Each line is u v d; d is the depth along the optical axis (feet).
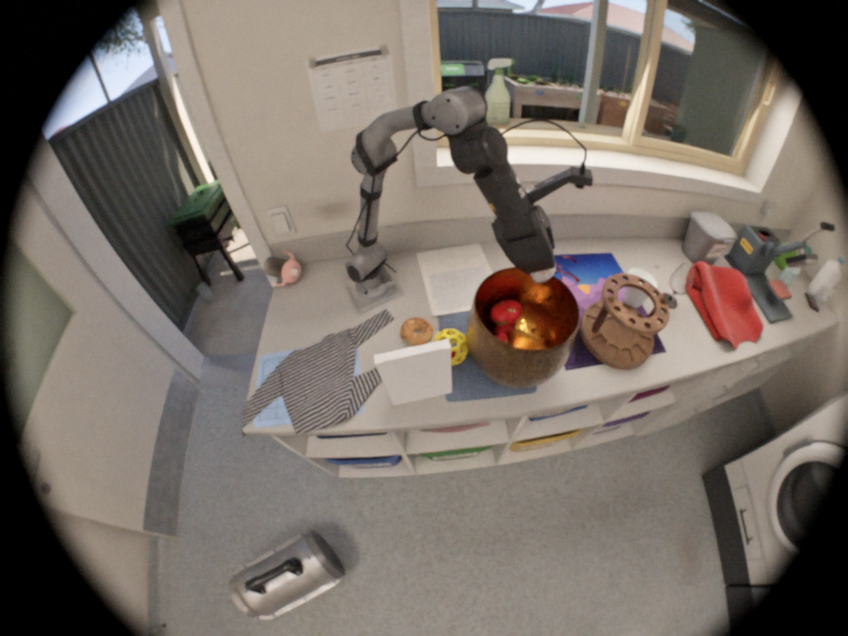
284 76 1.947
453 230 3.383
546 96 10.938
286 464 4.901
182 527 3.968
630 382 2.409
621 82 12.039
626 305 2.816
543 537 4.003
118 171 4.165
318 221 3.178
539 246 1.697
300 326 2.970
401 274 3.312
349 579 3.729
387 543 4.107
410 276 3.287
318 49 1.823
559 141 3.020
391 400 2.367
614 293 2.368
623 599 3.112
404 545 4.084
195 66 1.597
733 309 2.712
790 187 2.703
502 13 9.690
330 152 2.592
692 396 3.241
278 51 1.760
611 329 2.678
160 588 3.071
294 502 4.490
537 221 1.594
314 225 3.211
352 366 2.622
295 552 3.170
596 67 5.767
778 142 2.194
